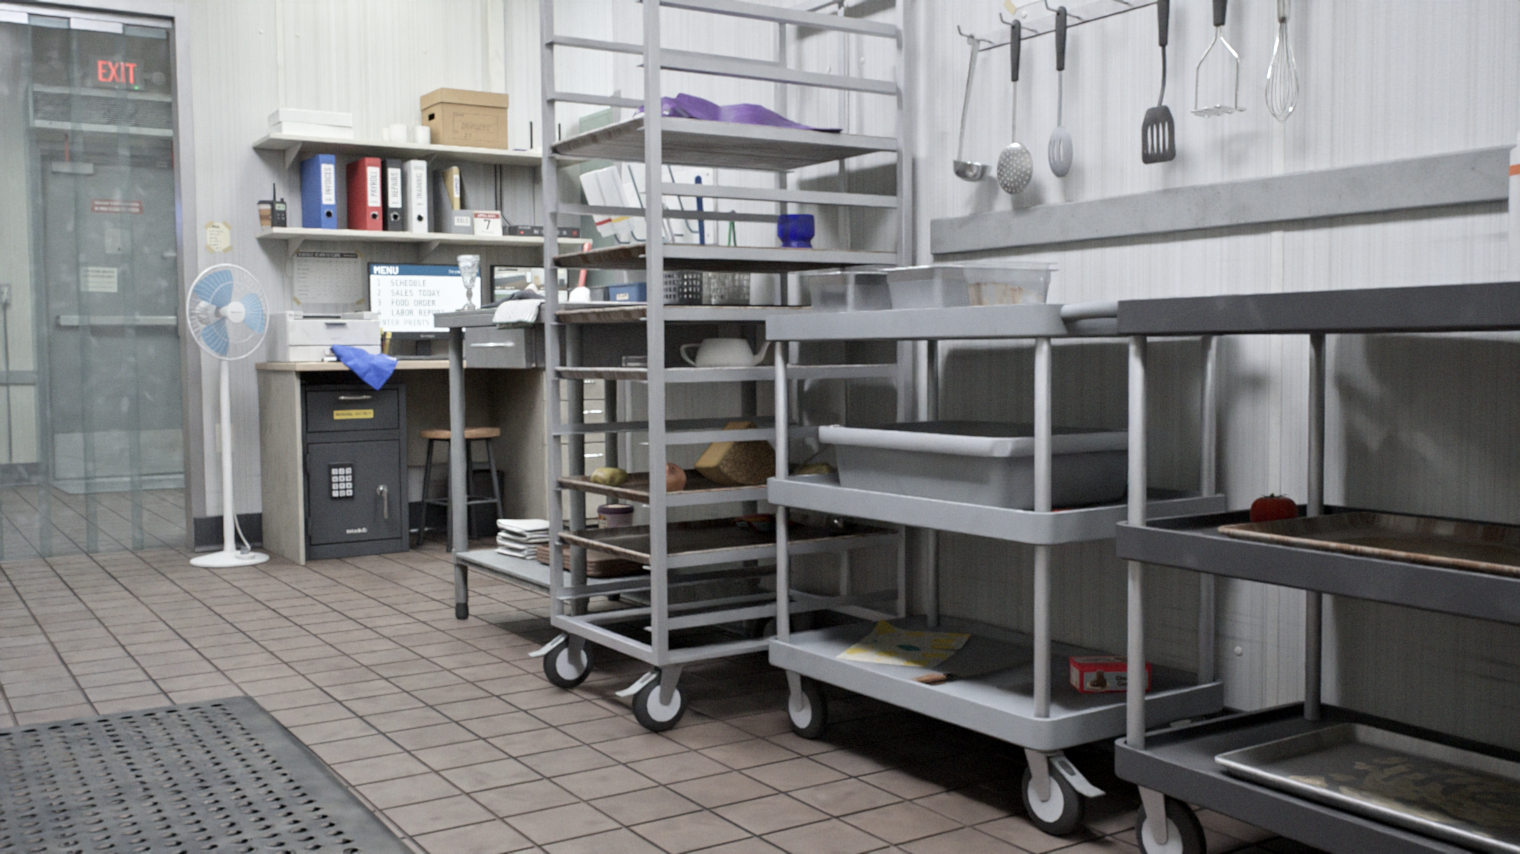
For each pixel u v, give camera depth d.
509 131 6.145
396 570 4.996
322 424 5.258
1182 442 2.534
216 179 5.493
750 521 3.264
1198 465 2.505
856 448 2.635
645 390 4.269
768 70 2.914
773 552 2.974
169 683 3.320
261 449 5.576
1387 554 1.724
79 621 4.102
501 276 6.070
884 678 2.495
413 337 5.774
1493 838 1.699
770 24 3.611
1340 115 2.239
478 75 6.057
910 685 2.435
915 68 3.126
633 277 4.306
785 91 3.500
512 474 5.917
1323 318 1.715
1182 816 1.998
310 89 5.673
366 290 5.833
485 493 5.880
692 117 3.062
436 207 5.906
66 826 2.321
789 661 2.744
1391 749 2.070
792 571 3.549
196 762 2.636
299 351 5.274
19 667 3.508
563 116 6.281
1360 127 2.210
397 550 5.441
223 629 3.961
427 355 5.859
